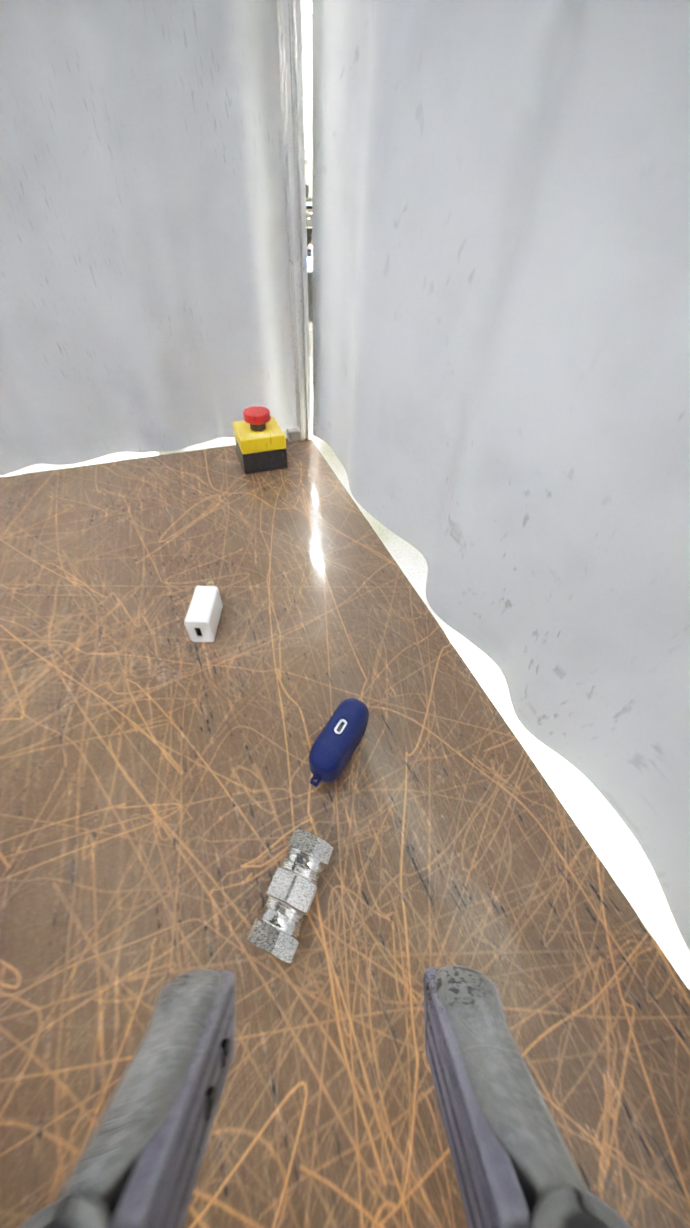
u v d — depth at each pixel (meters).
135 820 0.288
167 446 0.652
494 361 0.276
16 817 0.286
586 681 0.274
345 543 0.510
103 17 0.370
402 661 0.390
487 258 0.289
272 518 0.541
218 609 0.410
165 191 0.467
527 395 0.258
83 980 0.230
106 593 0.438
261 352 0.601
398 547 1.638
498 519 0.316
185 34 0.390
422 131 0.290
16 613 0.414
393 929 0.251
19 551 0.479
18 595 0.431
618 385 0.214
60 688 0.357
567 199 0.202
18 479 0.586
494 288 0.286
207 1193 0.182
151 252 0.494
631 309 0.197
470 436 0.321
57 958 0.236
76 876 0.264
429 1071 0.211
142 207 0.465
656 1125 0.200
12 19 0.347
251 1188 0.184
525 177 0.238
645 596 0.218
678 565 0.199
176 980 0.075
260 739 0.332
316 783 0.290
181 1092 0.056
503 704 1.165
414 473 0.450
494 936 0.250
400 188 0.324
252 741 0.331
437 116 0.277
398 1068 0.211
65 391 0.559
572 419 0.241
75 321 0.516
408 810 0.299
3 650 0.382
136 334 0.537
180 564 0.473
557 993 0.233
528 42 0.221
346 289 0.483
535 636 0.322
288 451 0.671
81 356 0.544
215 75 0.409
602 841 0.929
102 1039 0.214
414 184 0.312
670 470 0.192
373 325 0.412
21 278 0.468
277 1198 0.182
